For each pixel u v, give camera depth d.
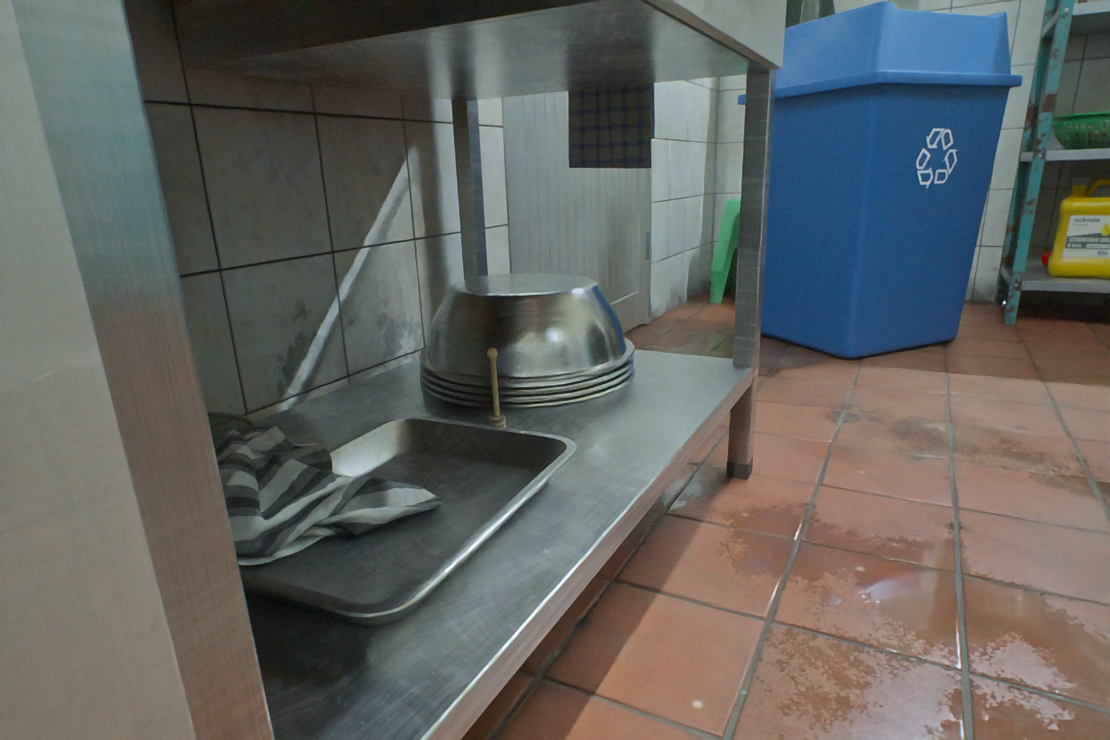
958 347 1.923
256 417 0.964
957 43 1.649
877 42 1.568
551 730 0.650
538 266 1.657
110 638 0.202
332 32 0.647
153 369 0.220
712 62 0.848
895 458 1.219
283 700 0.422
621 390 0.995
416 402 0.974
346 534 0.611
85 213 0.197
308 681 0.437
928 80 1.604
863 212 1.680
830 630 0.776
